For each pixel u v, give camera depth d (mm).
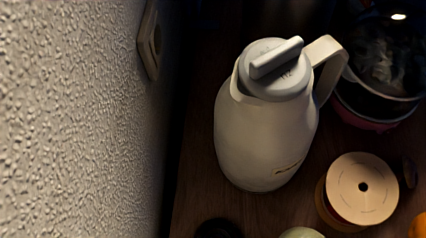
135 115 374
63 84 214
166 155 546
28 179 179
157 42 427
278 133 347
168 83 531
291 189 515
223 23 674
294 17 473
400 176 494
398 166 518
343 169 452
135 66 363
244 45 613
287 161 389
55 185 209
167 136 546
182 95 661
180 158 550
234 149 385
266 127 343
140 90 387
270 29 512
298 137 359
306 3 447
